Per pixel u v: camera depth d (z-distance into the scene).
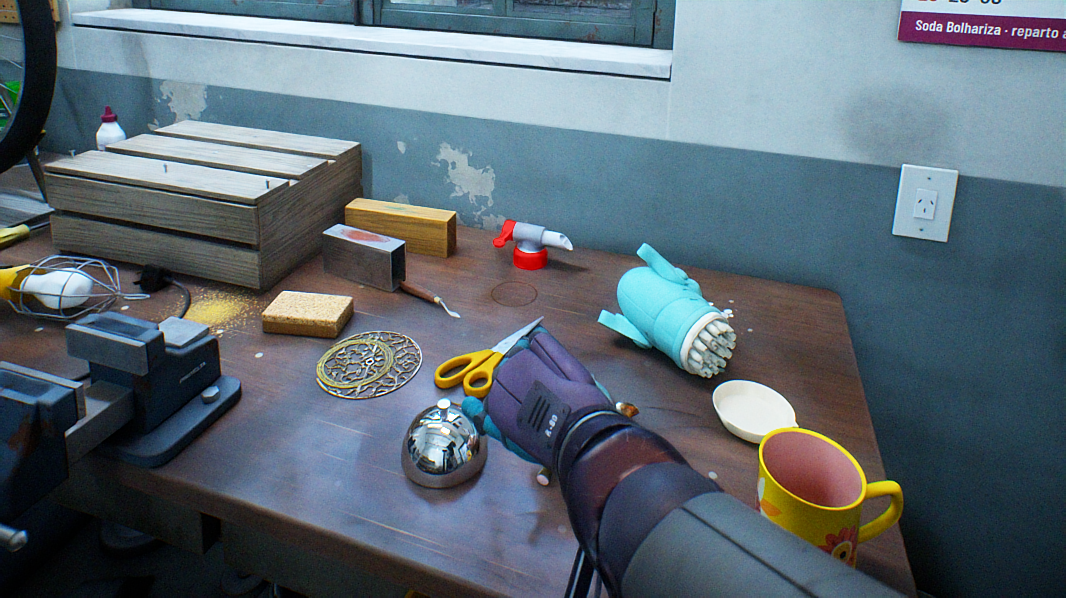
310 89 1.305
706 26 1.034
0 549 1.193
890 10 0.946
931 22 0.925
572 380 0.459
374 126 1.270
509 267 1.090
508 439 0.482
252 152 1.145
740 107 1.041
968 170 0.953
